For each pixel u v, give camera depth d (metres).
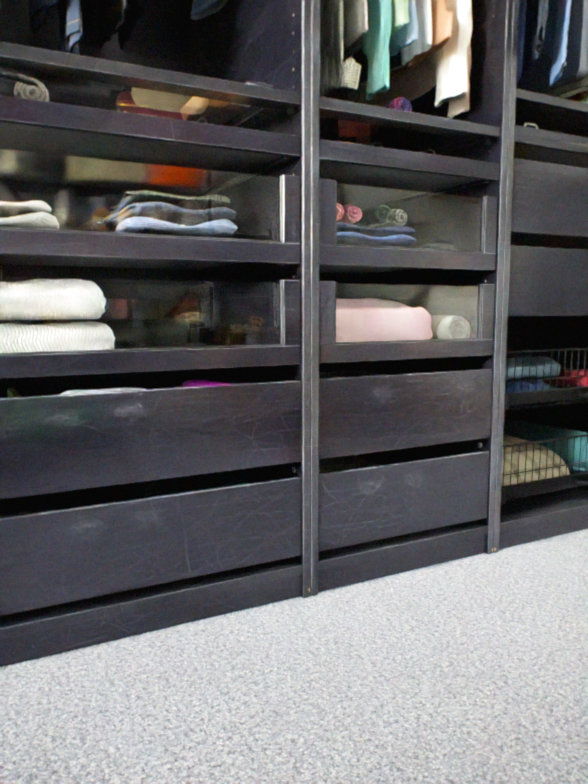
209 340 1.630
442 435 1.453
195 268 1.627
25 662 1.086
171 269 1.701
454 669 1.062
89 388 1.580
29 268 1.541
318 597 1.327
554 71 1.517
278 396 1.250
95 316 1.141
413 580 1.409
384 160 1.306
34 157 1.237
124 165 1.308
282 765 0.840
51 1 1.238
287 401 1.261
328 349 1.291
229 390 1.201
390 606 1.287
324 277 1.917
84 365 1.076
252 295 1.450
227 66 1.497
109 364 1.094
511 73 1.431
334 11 1.287
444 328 1.477
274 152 1.194
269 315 1.322
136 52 1.603
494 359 1.498
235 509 1.233
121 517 1.132
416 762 0.845
